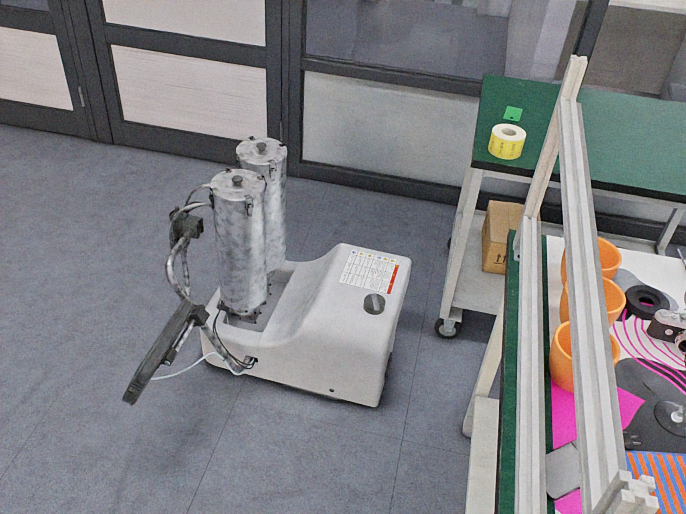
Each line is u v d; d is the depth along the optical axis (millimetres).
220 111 3031
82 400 2106
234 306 2059
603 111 2129
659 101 2208
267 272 2286
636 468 1117
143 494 1874
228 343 2113
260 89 2908
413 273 2669
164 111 3102
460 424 2119
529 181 1878
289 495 1897
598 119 2085
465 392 2219
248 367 2107
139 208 2895
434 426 2107
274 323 2139
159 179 3074
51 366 2203
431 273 2675
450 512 1886
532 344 1183
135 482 1901
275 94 2887
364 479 1950
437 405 2171
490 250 2326
